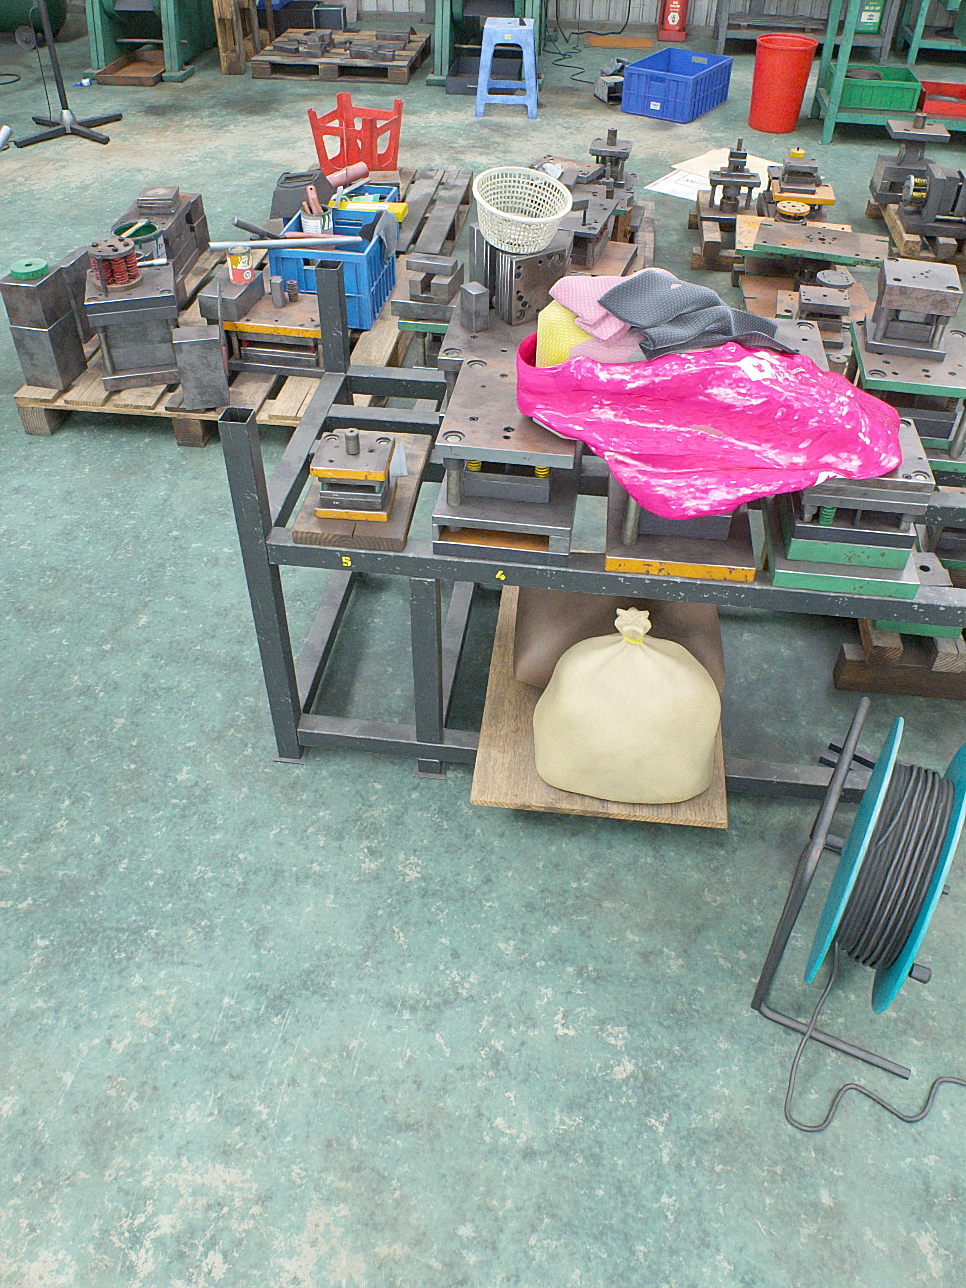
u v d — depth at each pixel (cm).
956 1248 149.7
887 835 155.5
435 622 187.9
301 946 186.6
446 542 176.2
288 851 202.3
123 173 500.8
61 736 223.8
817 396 156.1
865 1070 170.4
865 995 180.6
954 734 228.0
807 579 171.2
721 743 209.6
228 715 229.4
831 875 199.7
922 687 234.3
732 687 238.2
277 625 193.6
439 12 612.2
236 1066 169.6
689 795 193.7
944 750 224.4
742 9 738.3
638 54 699.3
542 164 365.8
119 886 195.5
